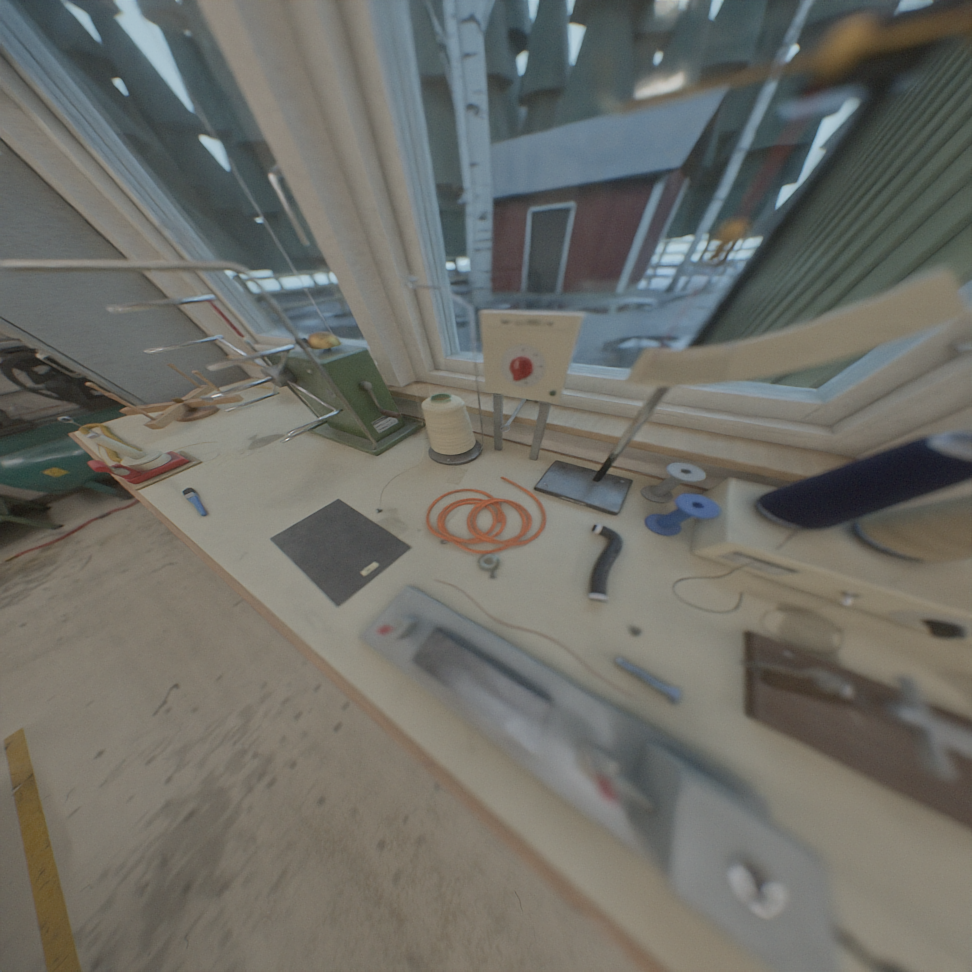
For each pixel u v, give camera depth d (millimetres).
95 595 1248
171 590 1244
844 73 122
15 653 1072
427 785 741
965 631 268
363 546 442
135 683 968
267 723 862
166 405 840
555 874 203
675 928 184
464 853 654
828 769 234
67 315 770
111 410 1559
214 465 657
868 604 309
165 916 613
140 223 728
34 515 1706
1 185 622
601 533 419
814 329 198
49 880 659
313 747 813
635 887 197
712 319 222
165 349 465
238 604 1173
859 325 186
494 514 474
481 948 564
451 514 488
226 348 1057
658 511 465
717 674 289
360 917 598
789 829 212
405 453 648
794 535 332
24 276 694
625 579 376
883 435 354
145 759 815
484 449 641
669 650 308
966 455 206
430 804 715
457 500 506
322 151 362
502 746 247
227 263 285
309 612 366
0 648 1090
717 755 244
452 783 241
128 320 859
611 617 339
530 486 533
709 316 221
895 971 134
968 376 279
